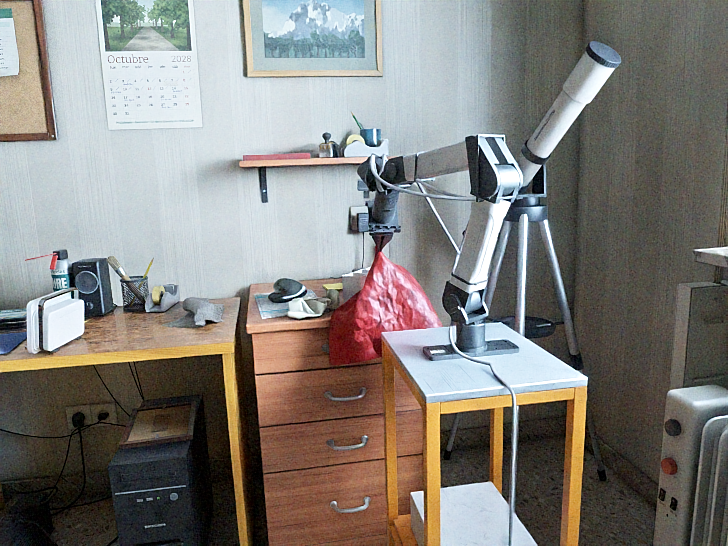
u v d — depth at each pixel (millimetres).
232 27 1784
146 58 1749
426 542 1026
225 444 2032
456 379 1031
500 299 2136
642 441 1830
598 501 1818
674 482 1149
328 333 1450
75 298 1393
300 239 1950
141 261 1861
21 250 1783
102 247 1829
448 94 1956
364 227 1941
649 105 1689
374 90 1906
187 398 1757
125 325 1502
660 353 1718
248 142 1858
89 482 1950
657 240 1699
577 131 2073
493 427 1428
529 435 2257
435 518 1012
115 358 1278
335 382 1478
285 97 1855
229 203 1882
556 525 1705
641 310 1796
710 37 1434
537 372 1050
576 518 1068
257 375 1438
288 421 1472
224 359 1347
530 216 1640
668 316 1672
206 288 1918
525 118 2026
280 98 1852
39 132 1721
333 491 1534
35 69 1687
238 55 1803
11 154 1727
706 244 1504
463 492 1357
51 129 1721
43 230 1785
